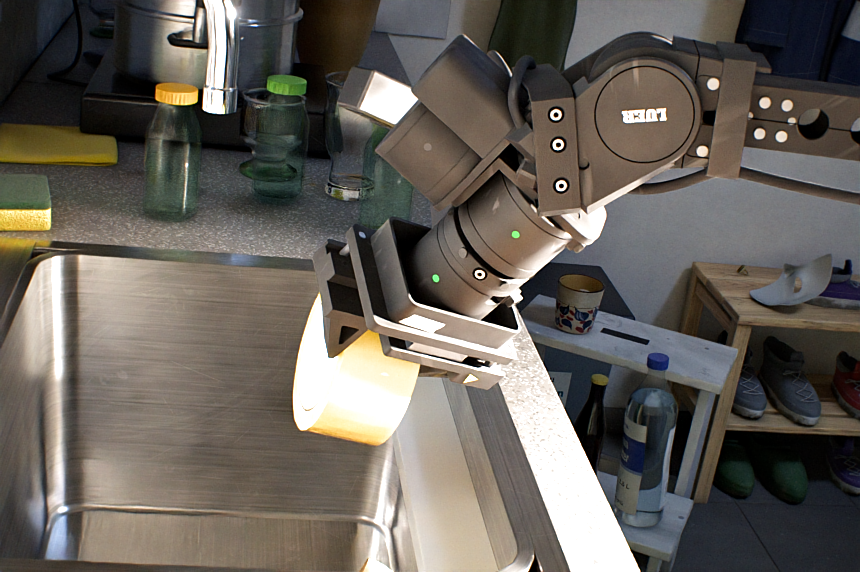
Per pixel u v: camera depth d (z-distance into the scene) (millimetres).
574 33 2562
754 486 2815
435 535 915
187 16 1541
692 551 2529
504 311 717
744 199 2769
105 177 1445
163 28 1554
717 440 2649
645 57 581
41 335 1204
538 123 593
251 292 1252
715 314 2668
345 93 731
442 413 1096
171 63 1568
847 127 605
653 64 580
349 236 690
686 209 2760
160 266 1228
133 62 1592
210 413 1295
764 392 2705
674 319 2869
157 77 1580
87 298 1230
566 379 2556
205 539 1290
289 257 1285
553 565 824
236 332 1265
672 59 590
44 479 1251
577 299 2196
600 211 660
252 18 1569
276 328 1270
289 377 1292
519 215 630
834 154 610
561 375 2550
